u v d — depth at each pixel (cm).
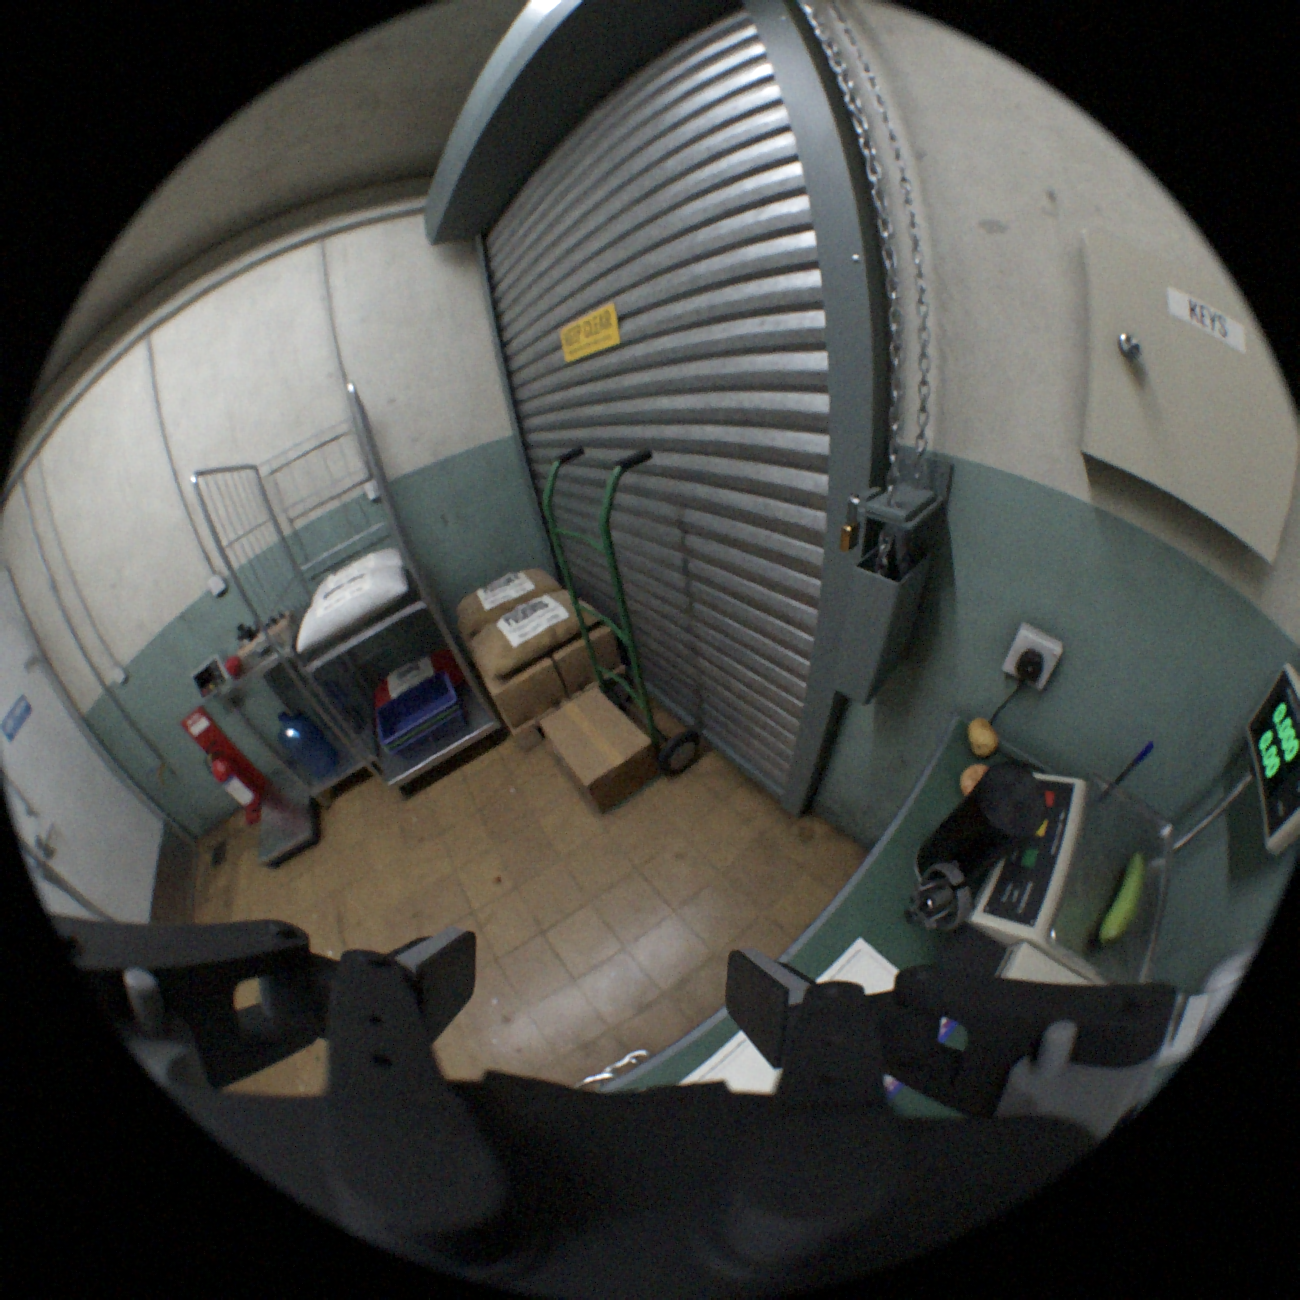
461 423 156.3
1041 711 45.4
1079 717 38.4
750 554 88.4
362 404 104.1
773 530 78.5
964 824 31.1
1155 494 17.6
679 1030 68.7
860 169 21.2
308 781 136.5
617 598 97.5
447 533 177.2
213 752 110.1
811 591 77.1
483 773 152.6
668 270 58.2
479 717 158.2
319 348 91.4
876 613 50.5
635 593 144.9
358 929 88.7
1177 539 16.2
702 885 106.6
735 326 56.7
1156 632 22.8
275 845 103.1
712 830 122.5
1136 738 27.9
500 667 140.5
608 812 133.3
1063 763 42.6
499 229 86.1
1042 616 41.0
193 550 83.2
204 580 92.2
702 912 99.1
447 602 192.5
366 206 57.6
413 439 144.6
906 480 51.8
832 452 54.8
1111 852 21.5
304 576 133.0
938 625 59.4
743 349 58.7
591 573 169.9
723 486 83.5
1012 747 50.5
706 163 33.8
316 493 123.0
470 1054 58.5
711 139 28.2
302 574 131.9
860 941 34.6
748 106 18.6
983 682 54.9
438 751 143.7
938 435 43.8
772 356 55.5
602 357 90.4
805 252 37.3
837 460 54.9
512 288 103.6
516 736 153.9
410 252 91.3
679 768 141.2
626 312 73.5
